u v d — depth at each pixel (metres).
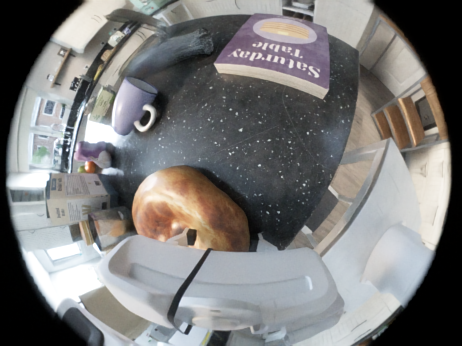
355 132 0.775
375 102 0.636
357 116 0.756
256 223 0.160
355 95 0.114
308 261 0.082
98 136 0.338
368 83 0.637
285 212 0.150
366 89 0.667
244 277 0.073
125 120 0.183
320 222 0.613
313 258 0.084
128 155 0.243
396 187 0.100
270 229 0.154
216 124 0.180
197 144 0.187
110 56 0.638
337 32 0.336
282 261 0.087
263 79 0.161
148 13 0.427
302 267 0.076
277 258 0.092
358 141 0.767
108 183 0.265
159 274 0.066
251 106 0.166
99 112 0.298
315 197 0.139
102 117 0.325
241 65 0.145
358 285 0.104
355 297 0.095
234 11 0.636
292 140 0.150
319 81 0.113
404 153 0.476
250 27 0.141
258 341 0.635
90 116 0.270
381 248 0.090
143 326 0.115
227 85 0.177
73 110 0.765
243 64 0.143
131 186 0.236
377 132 0.667
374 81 0.585
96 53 0.553
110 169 0.276
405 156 0.466
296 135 0.148
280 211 0.152
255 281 0.069
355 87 0.112
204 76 0.190
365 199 0.137
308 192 0.142
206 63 0.191
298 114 0.147
